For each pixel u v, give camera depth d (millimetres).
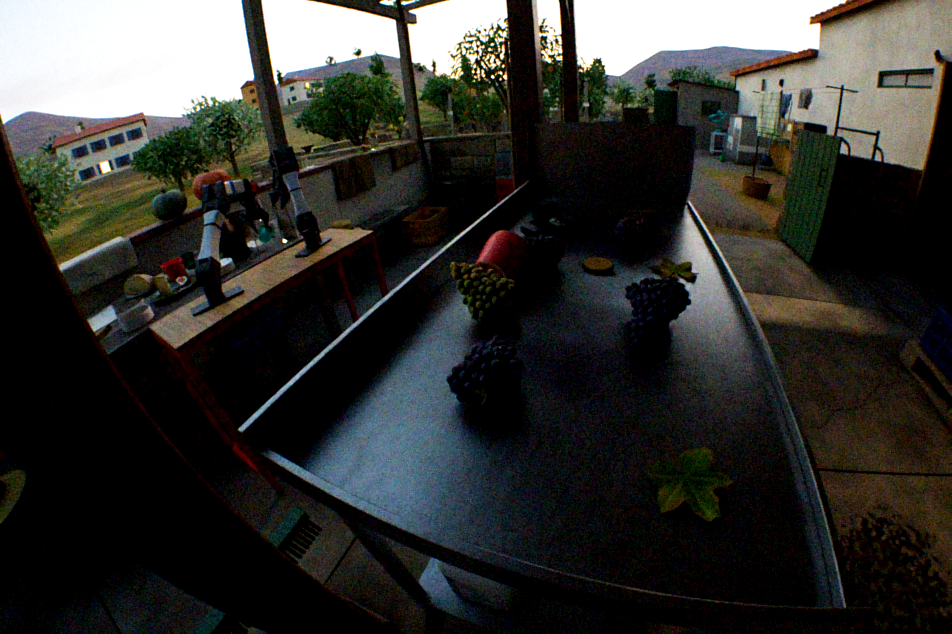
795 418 325
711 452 319
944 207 1686
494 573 245
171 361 992
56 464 186
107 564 784
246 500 1149
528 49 1527
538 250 717
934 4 1483
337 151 4526
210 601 326
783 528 237
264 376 1861
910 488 757
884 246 2456
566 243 909
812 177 2284
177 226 1574
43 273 182
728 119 9263
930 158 1627
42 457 174
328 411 450
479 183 3828
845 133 3775
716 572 223
